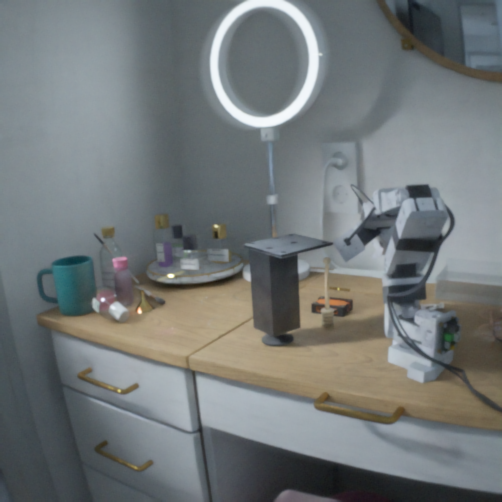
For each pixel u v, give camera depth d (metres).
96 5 1.088
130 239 1.270
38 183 1.029
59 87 1.042
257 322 0.815
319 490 1.255
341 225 1.197
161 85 1.306
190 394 0.832
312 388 0.682
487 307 0.887
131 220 1.268
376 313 0.908
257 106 1.237
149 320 0.940
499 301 0.909
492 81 0.943
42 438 1.066
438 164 1.048
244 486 0.953
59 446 1.108
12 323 0.998
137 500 0.991
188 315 0.955
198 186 1.381
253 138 1.263
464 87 0.978
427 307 0.895
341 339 0.814
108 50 1.142
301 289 1.060
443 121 1.020
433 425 0.617
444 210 0.608
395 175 1.103
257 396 0.753
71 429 1.139
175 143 1.374
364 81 1.087
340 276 1.126
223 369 0.755
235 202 1.332
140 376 0.876
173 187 1.384
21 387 1.004
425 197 0.626
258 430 0.768
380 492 1.305
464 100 0.985
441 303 0.891
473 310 0.881
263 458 1.003
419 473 0.644
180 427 0.855
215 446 0.864
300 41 1.139
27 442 1.022
